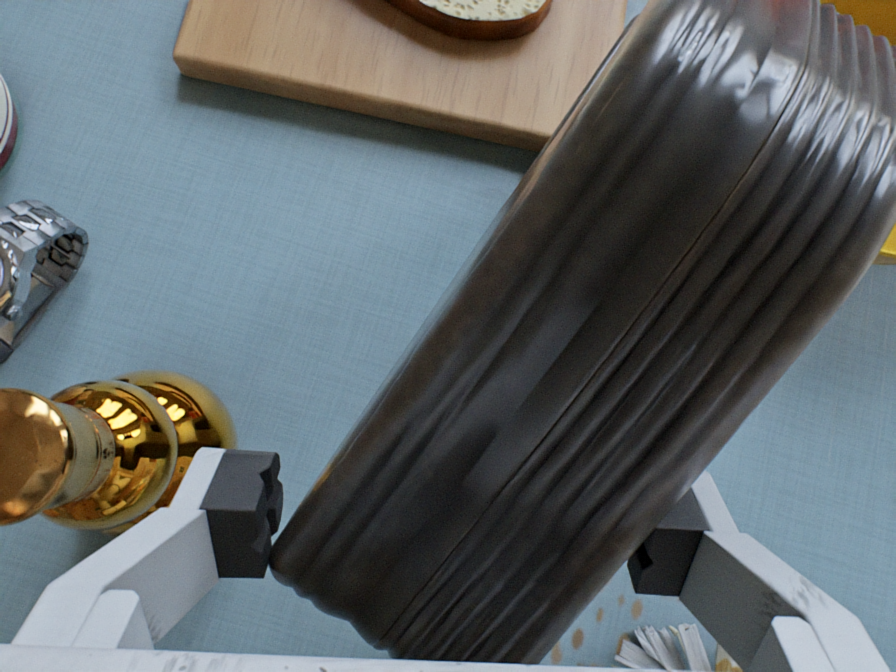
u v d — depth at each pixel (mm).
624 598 272
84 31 300
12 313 232
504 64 297
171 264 283
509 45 299
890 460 293
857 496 288
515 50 298
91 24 301
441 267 293
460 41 297
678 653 255
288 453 272
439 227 296
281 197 293
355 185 297
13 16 299
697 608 115
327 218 293
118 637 87
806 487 287
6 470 145
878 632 278
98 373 272
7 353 267
